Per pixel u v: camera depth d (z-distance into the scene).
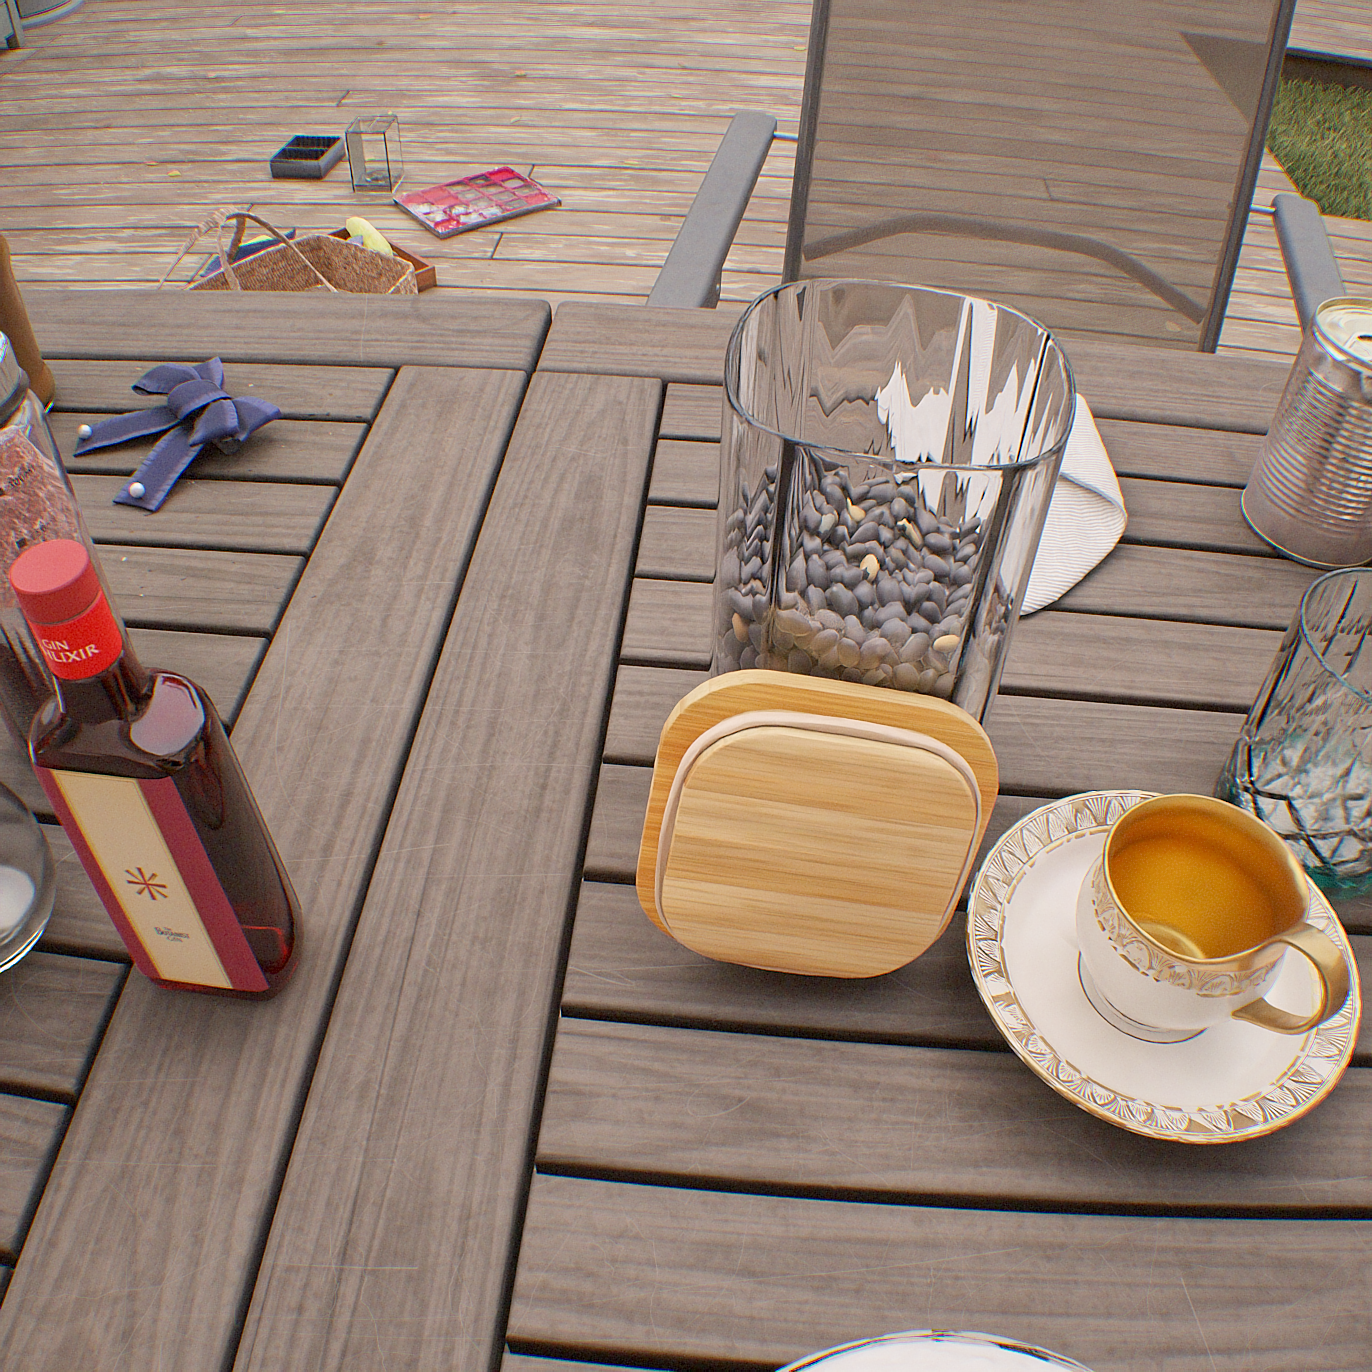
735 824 0.363
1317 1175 0.359
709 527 0.578
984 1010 0.403
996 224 1.186
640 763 0.481
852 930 0.384
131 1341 0.318
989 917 0.403
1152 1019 0.365
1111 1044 0.384
